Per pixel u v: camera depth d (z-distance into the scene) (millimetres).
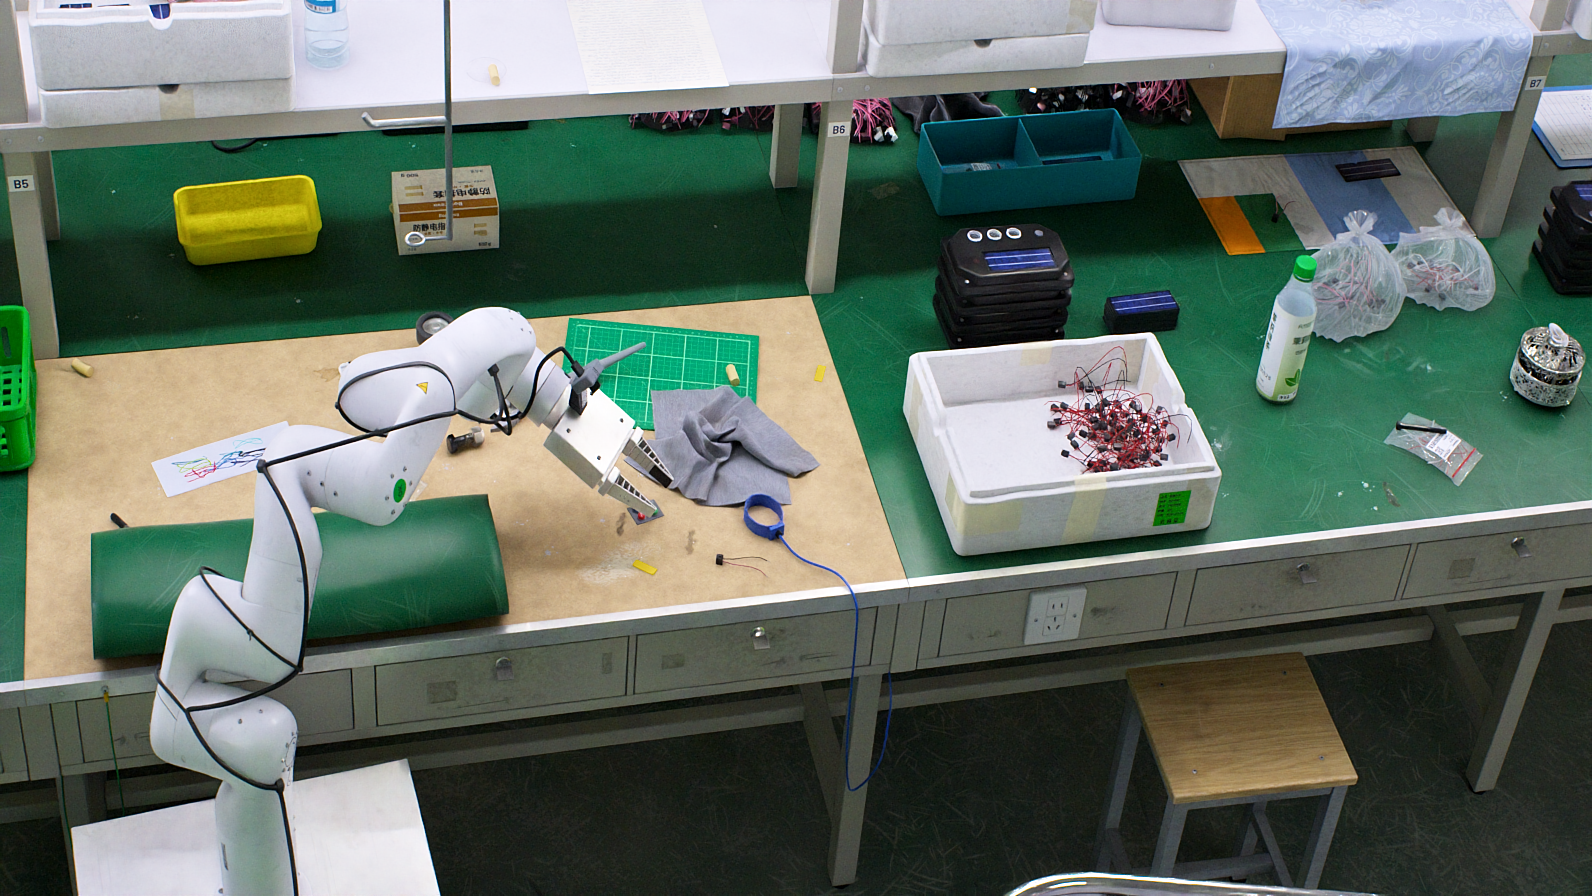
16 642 2997
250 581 2723
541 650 3127
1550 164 4119
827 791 3794
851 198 3849
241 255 3570
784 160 3822
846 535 3285
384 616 3037
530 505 3268
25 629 3016
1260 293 3772
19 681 2950
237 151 3780
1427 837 4026
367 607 3033
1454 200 4012
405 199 3612
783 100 3425
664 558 3219
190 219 3639
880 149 3956
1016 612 3309
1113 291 3739
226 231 3628
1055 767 4058
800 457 3384
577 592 3157
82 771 3052
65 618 3036
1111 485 3265
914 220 3823
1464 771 4143
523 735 3803
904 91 3467
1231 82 4012
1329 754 3502
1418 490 3467
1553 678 4329
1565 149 4150
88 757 3040
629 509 3279
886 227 3802
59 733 3004
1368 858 3980
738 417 3384
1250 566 3373
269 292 3538
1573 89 4297
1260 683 3592
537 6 3485
